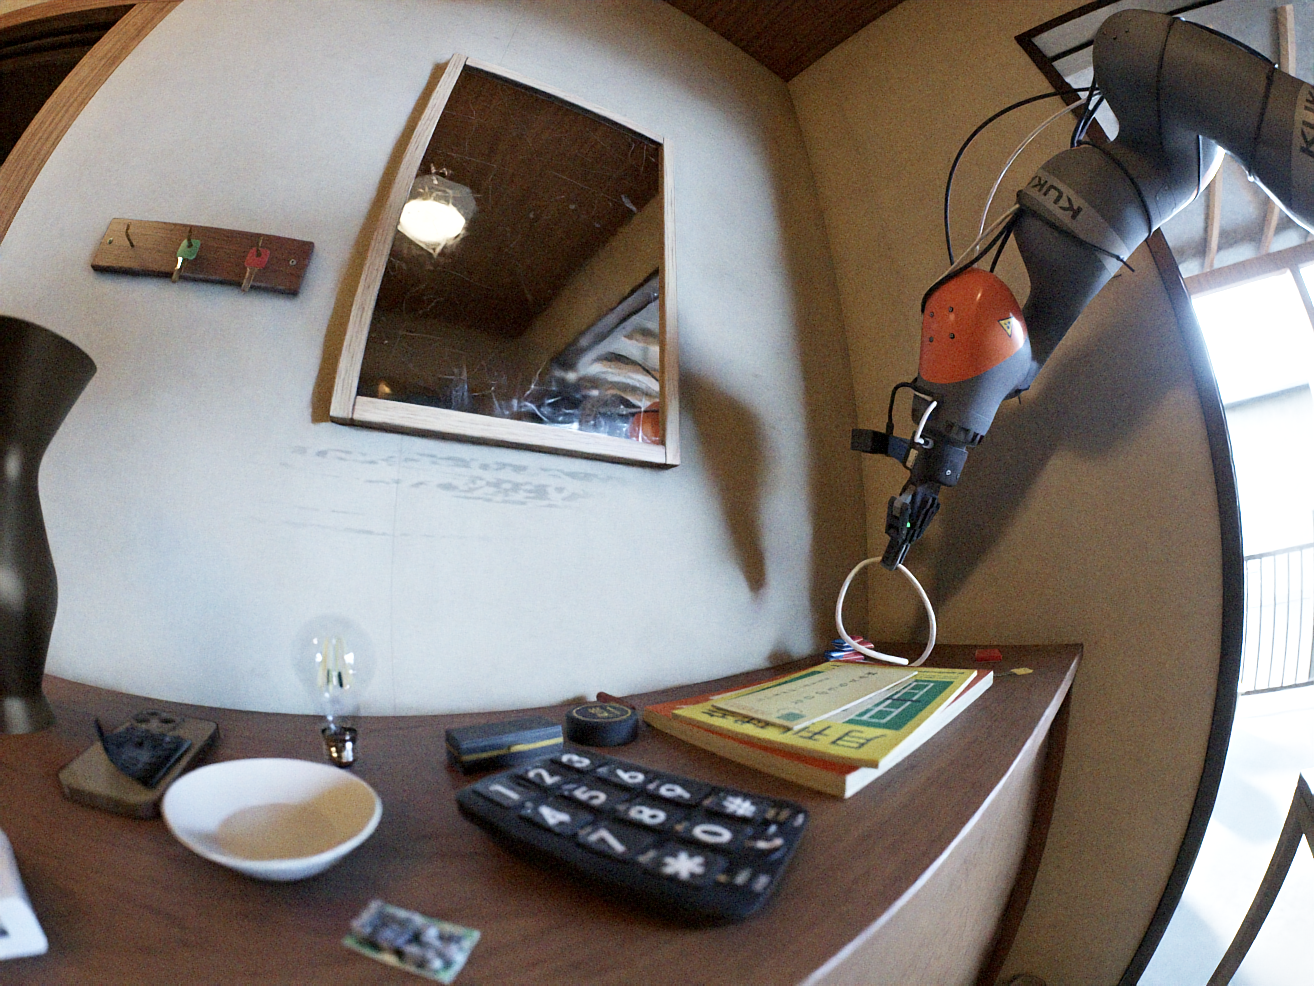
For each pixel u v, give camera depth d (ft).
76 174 0.576
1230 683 0.874
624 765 0.836
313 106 1.221
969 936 0.932
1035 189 1.081
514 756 0.948
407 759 0.883
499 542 1.508
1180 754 0.999
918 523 1.717
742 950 0.368
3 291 0.419
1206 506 1.161
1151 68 0.486
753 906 0.416
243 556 1.021
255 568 1.038
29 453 0.387
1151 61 0.470
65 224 0.589
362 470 1.282
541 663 1.512
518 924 0.406
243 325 1.084
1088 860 1.171
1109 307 1.597
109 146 0.658
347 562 1.212
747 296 2.468
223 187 1.019
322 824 0.498
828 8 2.689
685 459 2.021
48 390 0.414
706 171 2.497
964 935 0.895
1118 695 1.375
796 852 0.586
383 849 0.513
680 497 1.972
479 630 1.414
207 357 1.005
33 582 0.356
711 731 1.093
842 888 0.469
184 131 0.880
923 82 2.424
